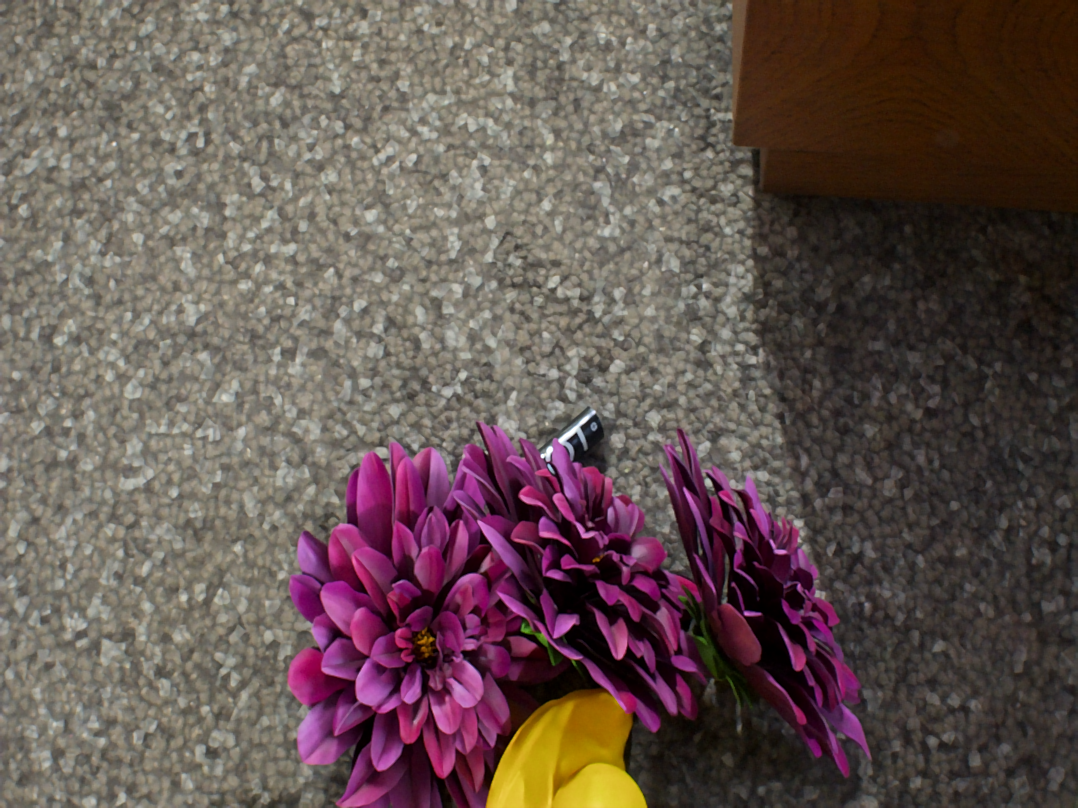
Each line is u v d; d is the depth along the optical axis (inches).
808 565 41.42
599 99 47.77
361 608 40.87
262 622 43.44
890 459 44.81
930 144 44.68
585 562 41.19
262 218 46.66
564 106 47.70
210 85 47.82
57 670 43.03
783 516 44.34
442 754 41.08
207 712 42.77
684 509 41.19
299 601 41.11
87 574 43.76
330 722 40.99
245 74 47.93
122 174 47.02
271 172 47.06
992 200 46.75
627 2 48.66
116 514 44.22
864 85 43.49
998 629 43.52
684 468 40.43
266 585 43.72
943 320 45.95
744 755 42.56
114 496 44.36
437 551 41.47
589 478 42.21
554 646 38.73
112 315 45.81
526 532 40.25
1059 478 44.69
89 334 45.65
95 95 47.72
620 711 40.39
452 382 45.33
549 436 44.92
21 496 44.34
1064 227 46.77
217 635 43.33
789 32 42.49
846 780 42.39
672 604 42.28
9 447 44.72
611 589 40.40
